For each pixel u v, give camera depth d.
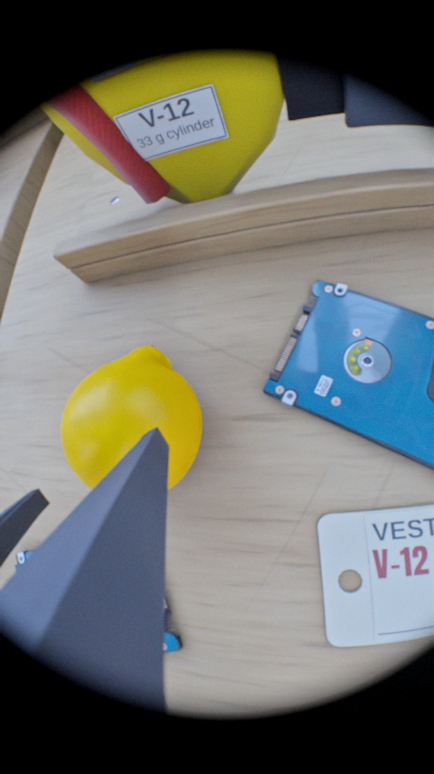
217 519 0.143
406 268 0.148
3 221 0.272
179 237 0.164
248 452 0.147
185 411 0.117
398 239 0.153
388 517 0.121
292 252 0.169
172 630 0.130
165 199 0.184
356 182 0.131
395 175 0.126
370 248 0.157
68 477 0.172
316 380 0.140
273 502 0.138
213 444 0.153
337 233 0.159
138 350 0.127
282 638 0.121
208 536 0.142
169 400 0.112
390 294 0.147
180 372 0.169
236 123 0.127
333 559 0.123
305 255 0.166
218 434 0.153
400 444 0.123
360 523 0.124
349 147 0.157
